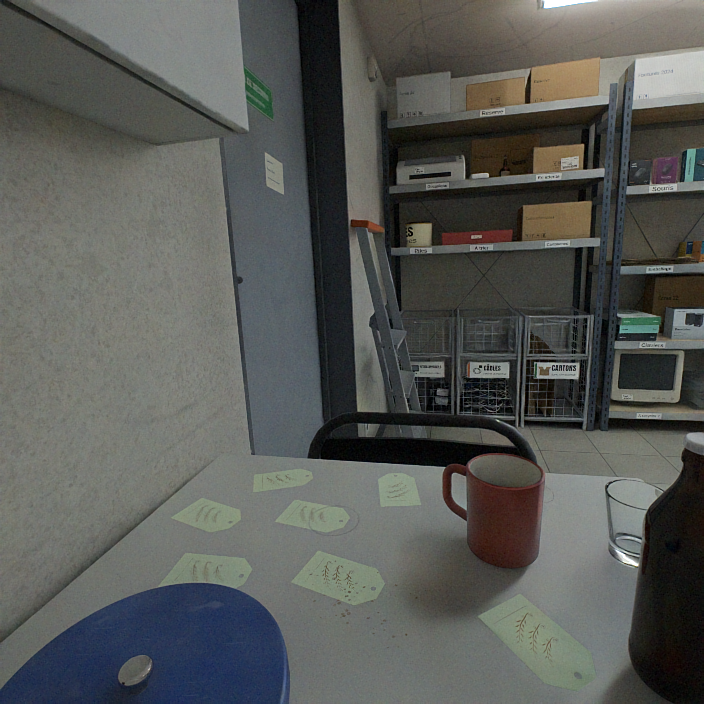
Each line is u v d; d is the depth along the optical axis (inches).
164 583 17.23
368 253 71.74
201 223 28.94
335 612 15.43
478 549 17.61
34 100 17.16
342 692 12.49
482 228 113.46
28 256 16.99
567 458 86.90
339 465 26.73
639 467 81.75
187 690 10.37
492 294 116.44
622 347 94.35
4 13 11.27
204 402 29.35
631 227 105.55
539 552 18.02
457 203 113.54
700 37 90.47
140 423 23.26
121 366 21.91
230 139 44.64
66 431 18.73
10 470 16.29
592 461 85.10
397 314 89.07
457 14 78.79
